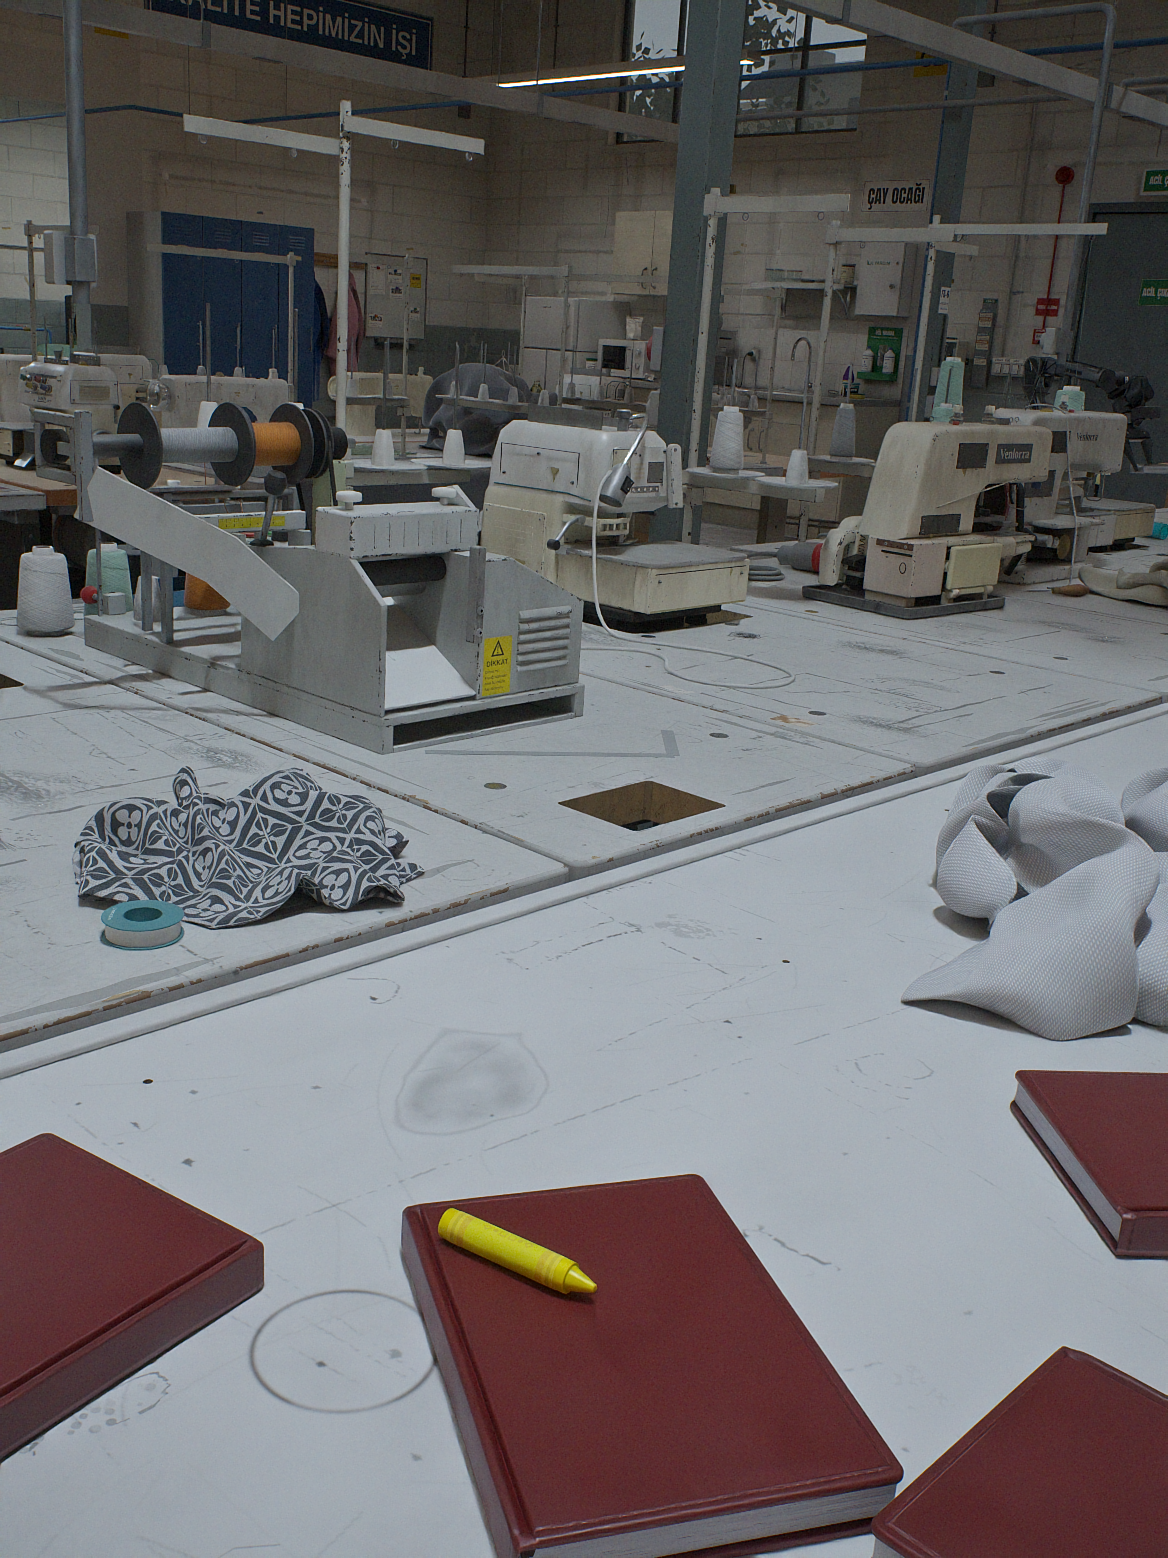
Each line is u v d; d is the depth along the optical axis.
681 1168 0.801
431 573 1.557
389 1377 0.629
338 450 1.746
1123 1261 0.742
